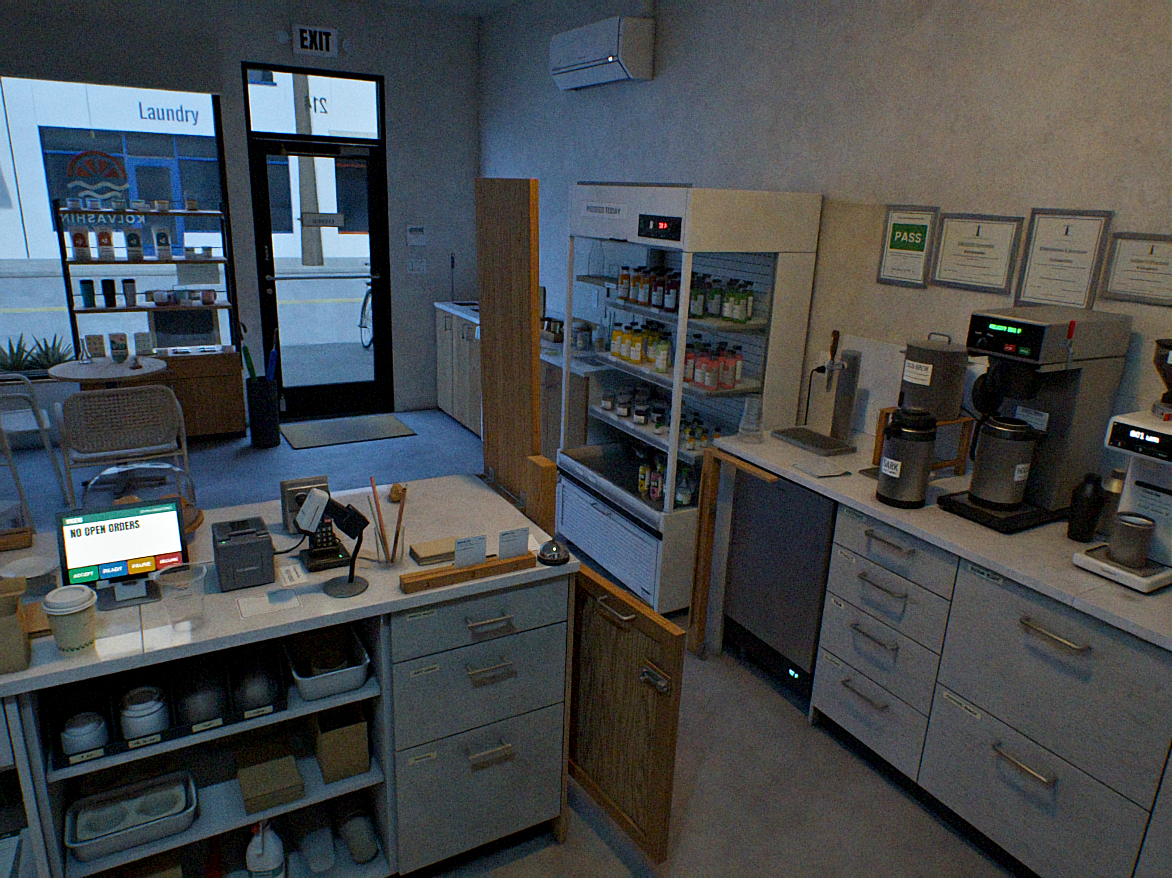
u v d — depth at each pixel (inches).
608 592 85.64
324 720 85.69
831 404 138.15
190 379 220.54
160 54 206.42
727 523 126.26
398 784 79.76
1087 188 98.15
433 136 248.15
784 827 96.97
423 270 257.83
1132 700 75.90
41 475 199.16
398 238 251.40
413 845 82.74
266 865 77.67
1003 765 88.58
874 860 92.64
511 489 98.86
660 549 137.32
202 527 86.48
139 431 163.58
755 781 104.42
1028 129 103.60
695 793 101.92
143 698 69.50
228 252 217.39
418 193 250.64
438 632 77.23
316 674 76.16
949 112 112.96
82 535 69.61
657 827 84.27
